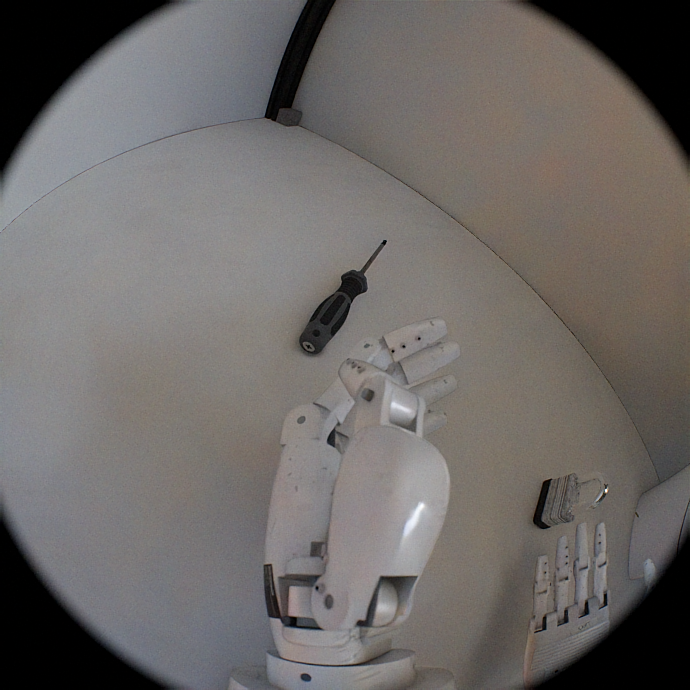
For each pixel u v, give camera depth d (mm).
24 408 112
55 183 211
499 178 375
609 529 235
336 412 115
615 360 390
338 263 300
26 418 110
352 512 54
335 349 244
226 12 178
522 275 448
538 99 242
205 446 170
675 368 282
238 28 234
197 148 353
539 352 353
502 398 282
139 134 301
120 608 78
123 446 146
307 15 272
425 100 353
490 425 258
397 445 56
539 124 272
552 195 334
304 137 476
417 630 136
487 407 268
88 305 180
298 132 486
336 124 471
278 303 249
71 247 195
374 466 56
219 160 347
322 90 429
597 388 384
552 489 222
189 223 264
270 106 471
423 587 159
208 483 158
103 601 73
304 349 227
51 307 160
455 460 226
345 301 244
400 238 367
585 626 69
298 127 505
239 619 113
